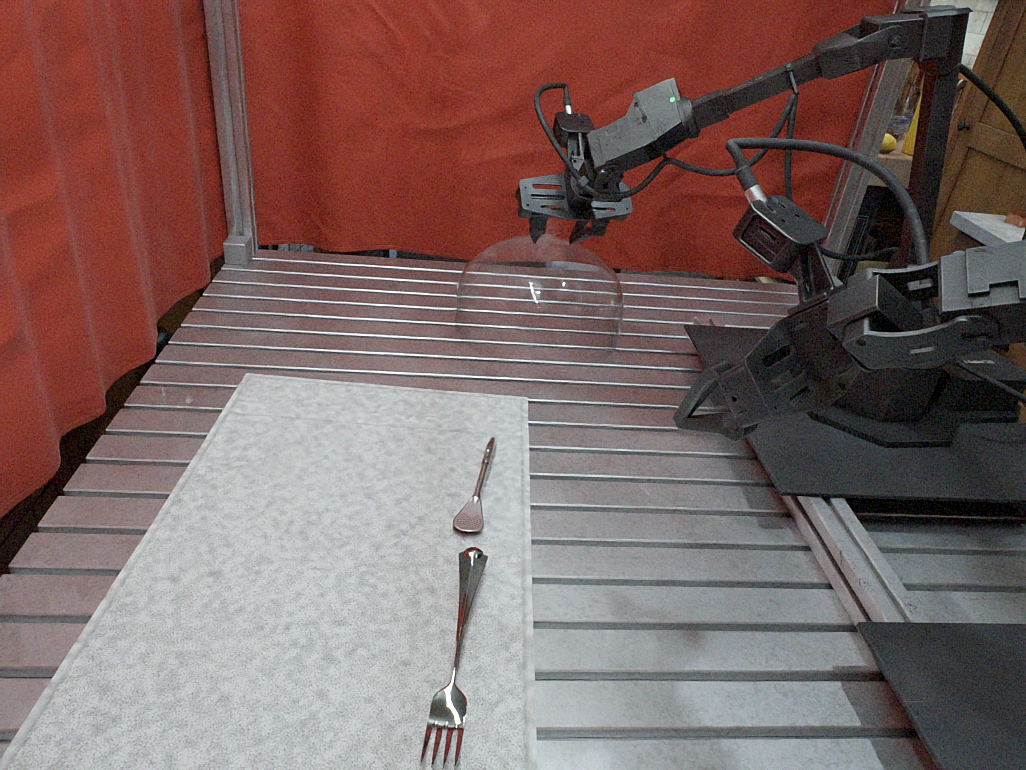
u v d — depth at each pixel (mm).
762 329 1082
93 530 676
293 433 820
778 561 725
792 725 568
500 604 638
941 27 683
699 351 1002
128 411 831
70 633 574
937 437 851
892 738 567
